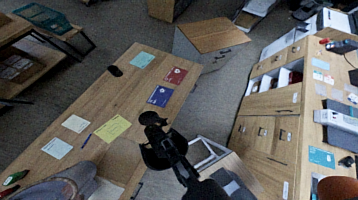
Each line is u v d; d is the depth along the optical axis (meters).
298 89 1.033
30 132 1.351
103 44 1.955
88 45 1.911
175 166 0.169
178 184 1.330
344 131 0.816
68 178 0.426
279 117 1.047
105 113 0.709
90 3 2.298
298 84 1.060
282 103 1.100
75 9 2.187
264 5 1.873
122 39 2.046
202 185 0.159
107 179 0.588
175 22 2.383
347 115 0.871
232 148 1.369
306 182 0.696
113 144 0.650
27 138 1.325
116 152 0.637
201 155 1.476
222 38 1.259
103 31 2.063
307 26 1.517
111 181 0.586
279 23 2.821
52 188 0.422
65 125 0.657
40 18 1.467
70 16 2.105
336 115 0.794
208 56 1.280
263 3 1.847
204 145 1.527
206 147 1.521
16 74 1.241
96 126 0.675
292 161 0.781
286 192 0.721
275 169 0.845
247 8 1.986
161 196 1.269
